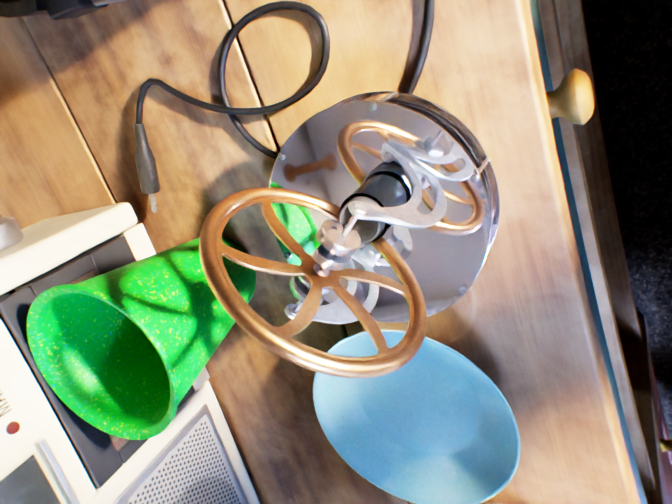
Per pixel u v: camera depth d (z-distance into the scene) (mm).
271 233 326
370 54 259
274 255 332
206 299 288
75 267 312
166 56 305
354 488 390
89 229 324
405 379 326
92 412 292
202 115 311
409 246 263
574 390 289
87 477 309
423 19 244
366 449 352
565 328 277
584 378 284
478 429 319
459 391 314
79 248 318
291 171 272
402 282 233
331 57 267
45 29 330
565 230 258
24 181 394
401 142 243
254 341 370
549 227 259
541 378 294
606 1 823
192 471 371
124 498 326
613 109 873
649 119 861
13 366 281
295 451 400
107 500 318
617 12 823
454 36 242
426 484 341
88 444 308
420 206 252
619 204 925
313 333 346
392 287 226
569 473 312
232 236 340
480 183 236
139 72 316
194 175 332
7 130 379
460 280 259
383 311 285
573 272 264
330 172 263
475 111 251
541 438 310
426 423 334
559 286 269
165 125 325
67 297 278
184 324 268
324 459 391
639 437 648
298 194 239
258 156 307
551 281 270
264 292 348
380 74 261
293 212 282
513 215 263
